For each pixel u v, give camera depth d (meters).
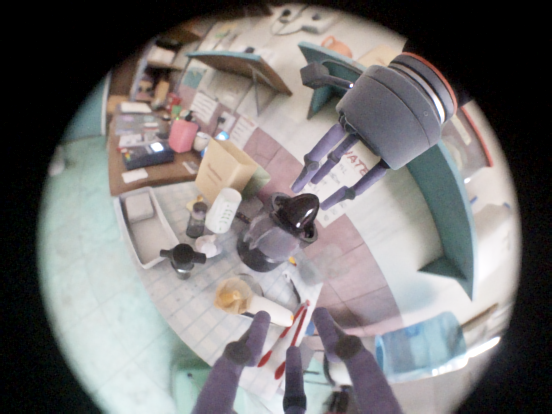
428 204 0.237
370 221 0.382
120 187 0.165
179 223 0.263
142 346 0.364
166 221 0.217
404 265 0.364
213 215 0.289
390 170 0.278
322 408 0.692
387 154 0.059
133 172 0.201
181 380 0.325
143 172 0.227
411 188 0.261
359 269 0.474
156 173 0.261
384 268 0.415
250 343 0.056
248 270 0.333
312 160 0.104
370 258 0.433
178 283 0.204
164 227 0.227
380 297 0.467
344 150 0.119
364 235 0.413
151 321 0.488
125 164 0.171
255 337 0.062
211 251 0.252
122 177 0.172
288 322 0.267
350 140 0.104
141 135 0.230
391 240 0.364
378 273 0.436
